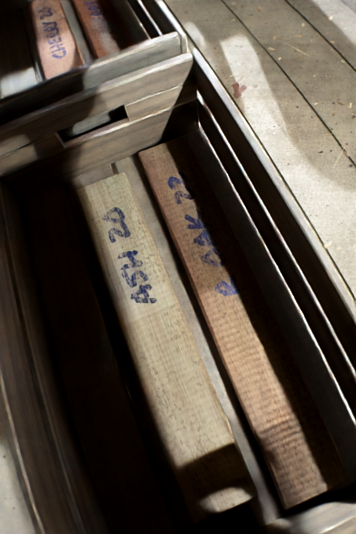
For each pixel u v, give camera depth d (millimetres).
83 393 428
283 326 434
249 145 367
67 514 293
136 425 409
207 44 972
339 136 811
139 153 528
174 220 479
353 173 769
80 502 326
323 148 801
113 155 534
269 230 418
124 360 438
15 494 590
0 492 592
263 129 837
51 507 276
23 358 351
